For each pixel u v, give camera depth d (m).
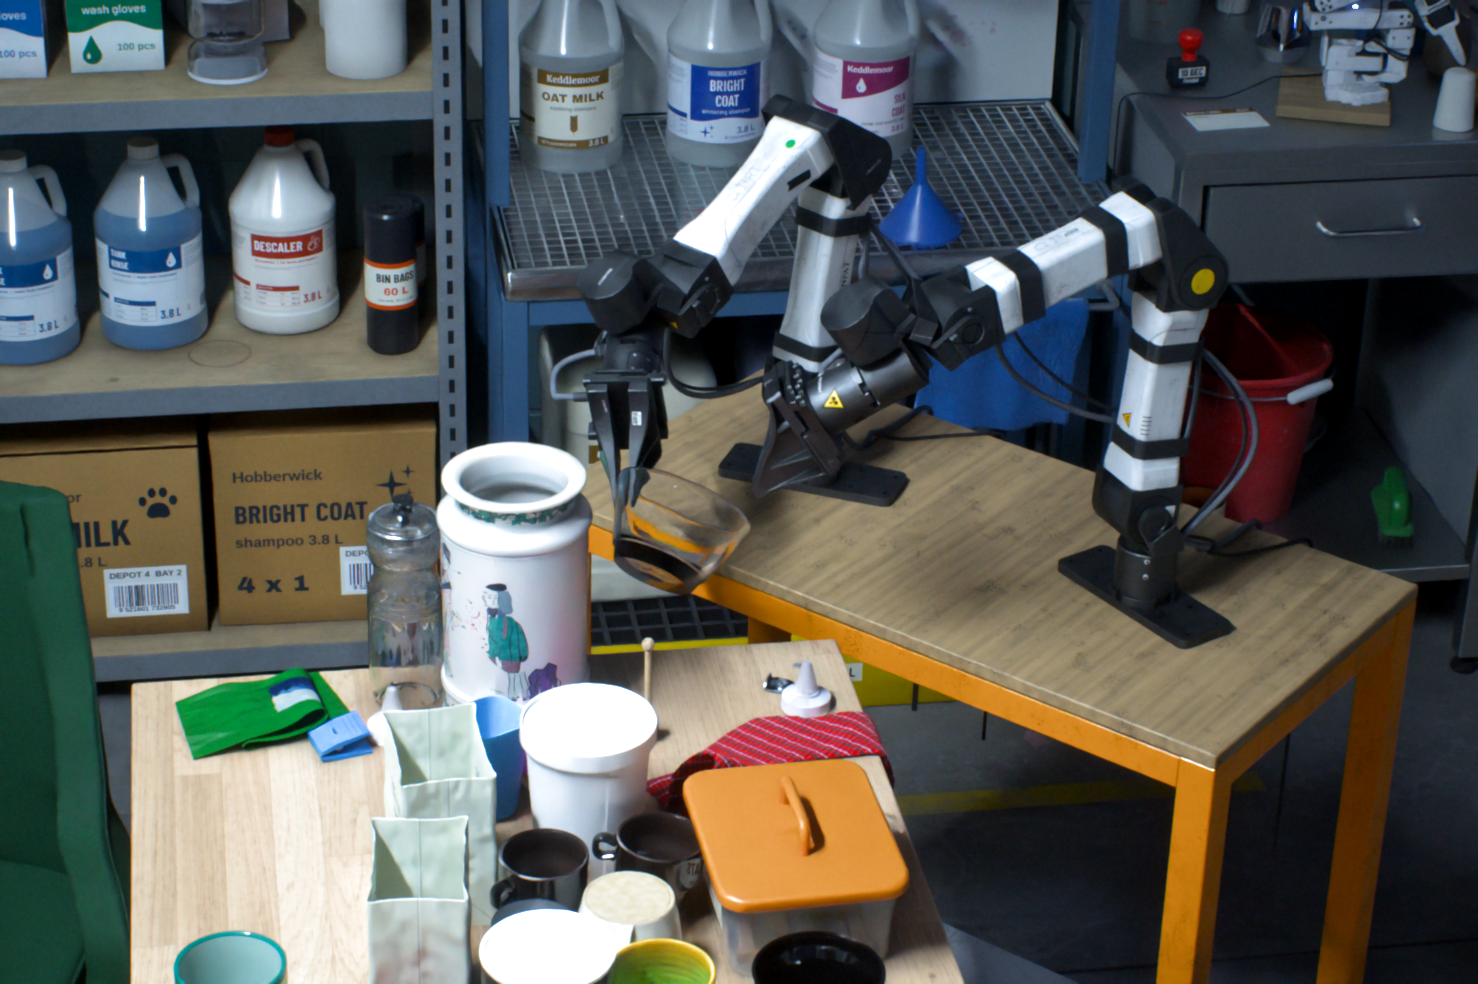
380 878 2.694
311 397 4.502
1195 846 3.112
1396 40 4.479
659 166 4.672
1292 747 4.689
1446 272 4.560
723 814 2.793
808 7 4.794
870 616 3.274
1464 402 4.851
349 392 4.508
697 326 3.237
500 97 4.444
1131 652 3.224
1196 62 4.573
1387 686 3.384
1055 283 3.056
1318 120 4.488
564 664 3.016
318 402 4.507
